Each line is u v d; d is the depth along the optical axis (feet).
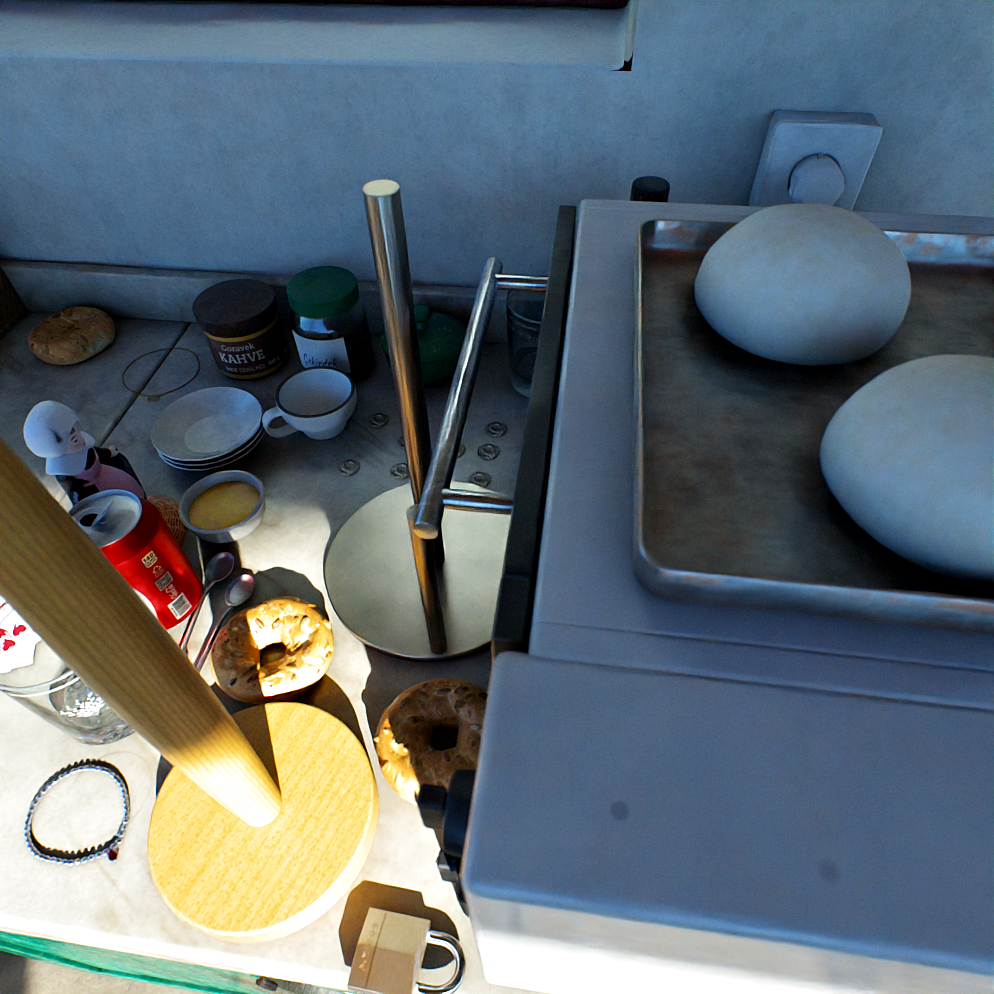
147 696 0.878
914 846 0.631
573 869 0.623
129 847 1.403
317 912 1.288
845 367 1.077
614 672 0.751
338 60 1.965
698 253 1.303
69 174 2.328
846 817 0.648
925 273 1.251
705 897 0.607
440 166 2.131
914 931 0.587
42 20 2.296
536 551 0.937
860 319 0.983
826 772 0.676
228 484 1.953
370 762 1.508
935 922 0.591
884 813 0.650
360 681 1.636
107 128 2.189
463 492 1.006
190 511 1.890
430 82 1.954
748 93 1.863
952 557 0.760
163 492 2.053
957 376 0.793
